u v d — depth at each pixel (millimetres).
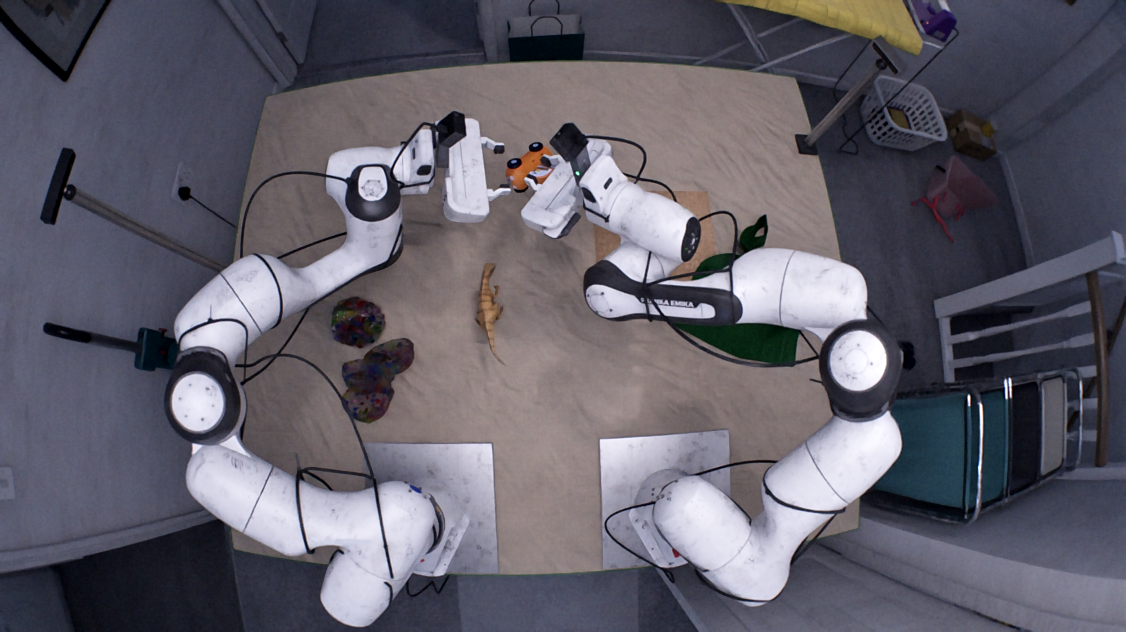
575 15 1634
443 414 989
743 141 1119
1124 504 442
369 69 1943
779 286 577
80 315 862
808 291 551
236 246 1050
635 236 706
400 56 1951
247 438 966
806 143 1102
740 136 1122
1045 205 1638
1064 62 1076
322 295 703
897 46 1029
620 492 952
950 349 1722
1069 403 955
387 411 988
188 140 1314
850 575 1145
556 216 754
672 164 1101
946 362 1711
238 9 1360
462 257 1051
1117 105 803
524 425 988
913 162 1922
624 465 962
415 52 1961
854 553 1260
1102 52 708
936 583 841
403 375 1002
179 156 1277
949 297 1676
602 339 1023
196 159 1380
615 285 690
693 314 643
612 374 1010
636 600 1562
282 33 1704
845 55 1734
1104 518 477
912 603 842
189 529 1553
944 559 847
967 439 896
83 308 875
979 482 802
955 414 954
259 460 543
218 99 1453
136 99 993
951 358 1714
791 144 1123
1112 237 698
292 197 1074
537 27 1691
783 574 563
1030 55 1226
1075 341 938
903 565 1000
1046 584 464
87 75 740
